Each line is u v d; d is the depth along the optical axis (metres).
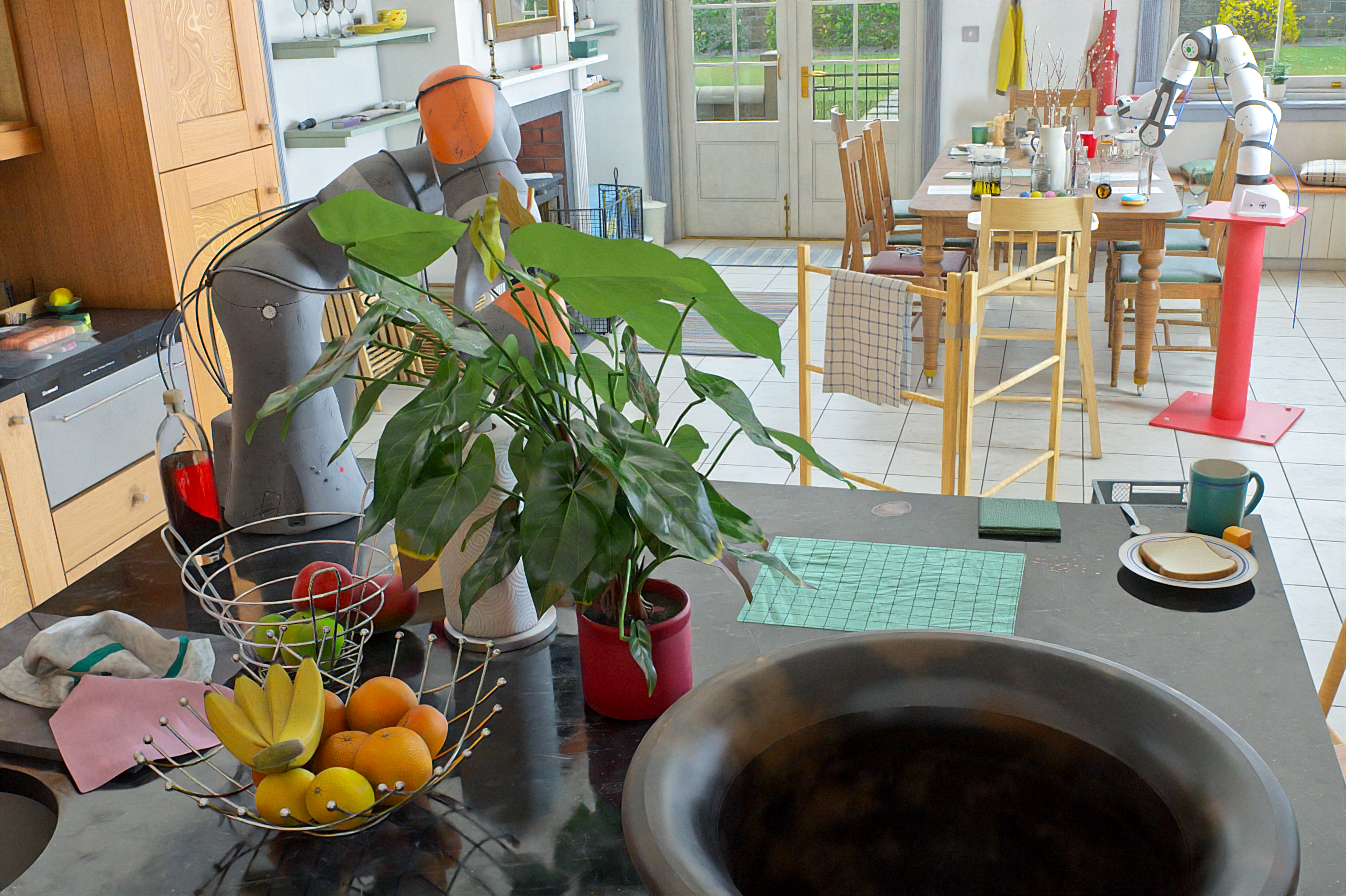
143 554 2.079
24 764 1.531
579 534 1.298
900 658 0.948
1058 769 0.902
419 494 1.283
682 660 1.571
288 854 1.356
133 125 3.448
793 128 8.334
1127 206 5.183
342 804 1.275
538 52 6.548
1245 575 1.812
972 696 0.933
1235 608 1.761
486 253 1.593
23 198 3.619
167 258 3.560
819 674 0.936
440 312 1.586
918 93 8.016
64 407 3.211
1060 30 7.562
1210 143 7.554
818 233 8.535
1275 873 0.700
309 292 2.030
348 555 2.043
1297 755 1.441
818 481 4.682
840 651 0.949
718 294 1.488
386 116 5.644
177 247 3.593
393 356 5.824
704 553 1.261
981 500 2.108
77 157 3.528
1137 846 0.846
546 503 1.305
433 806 1.424
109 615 1.669
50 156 3.549
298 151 5.394
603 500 1.310
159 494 3.579
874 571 1.912
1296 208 4.852
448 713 1.600
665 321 1.708
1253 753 0.805
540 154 7.181
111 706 1.573
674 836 0.756
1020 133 7.712
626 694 1.553
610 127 8.469
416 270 1.370
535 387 1.657
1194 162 7.391
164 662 1.661
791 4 8.078
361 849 1.359
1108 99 7.435
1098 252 7.872
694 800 0.811
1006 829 0.943
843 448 4.978
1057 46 7.595
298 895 1.294
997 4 7.604
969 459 3.390
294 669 1.647
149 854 1.364
